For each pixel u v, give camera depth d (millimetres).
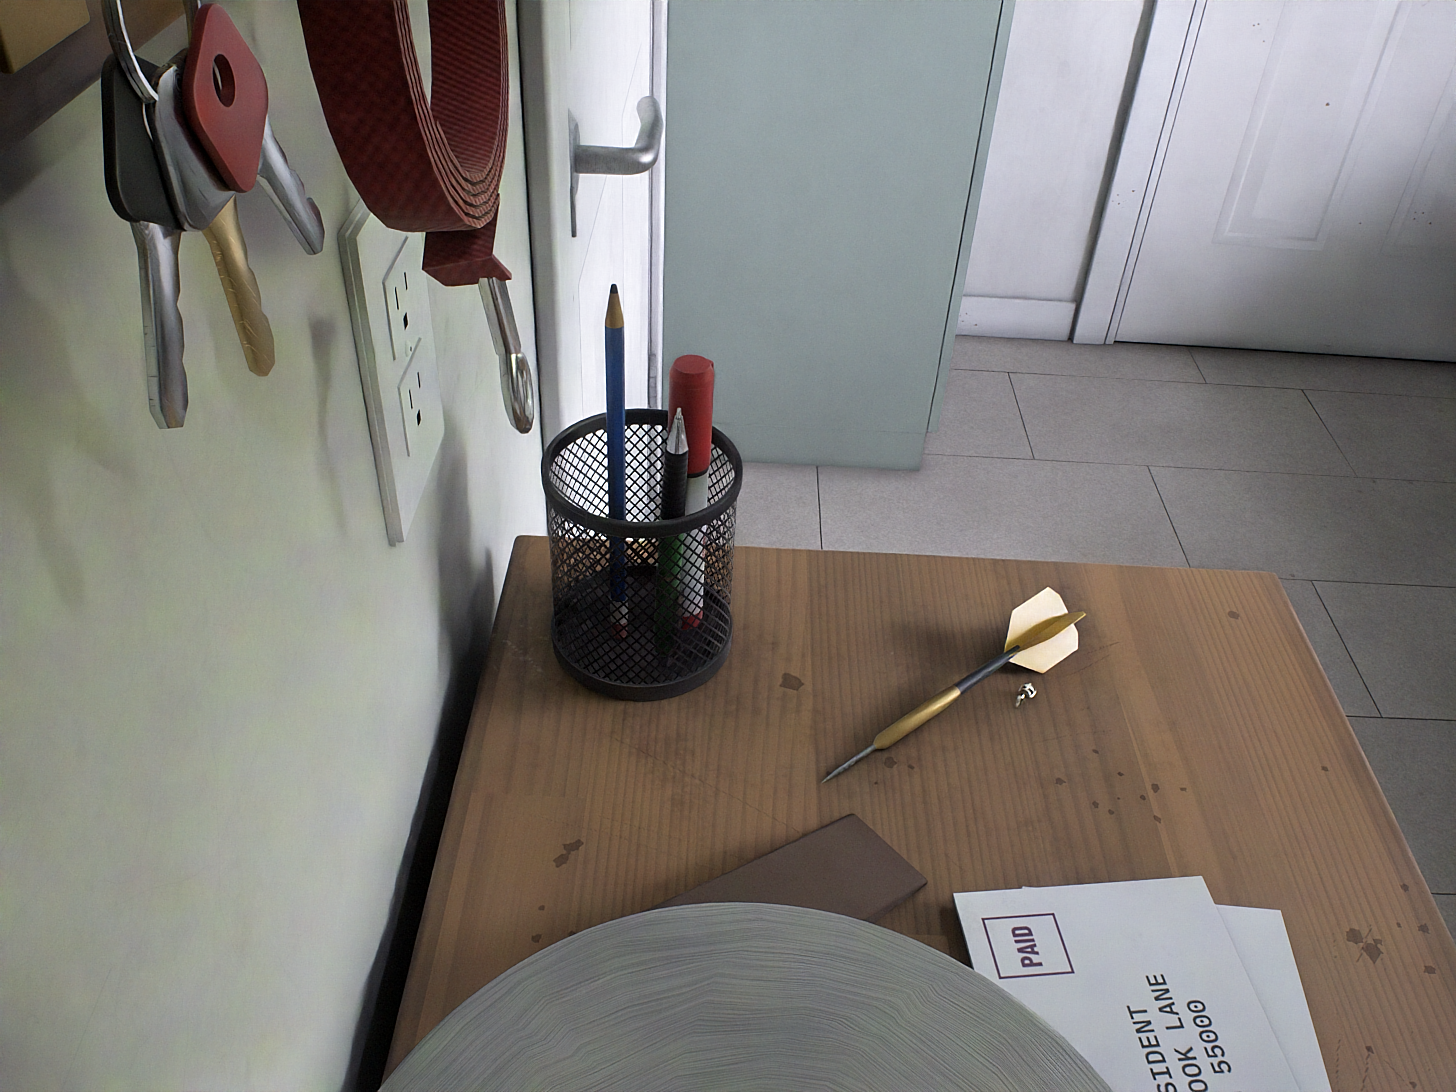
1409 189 2292
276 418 307
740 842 466
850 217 1841
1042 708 528
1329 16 2091
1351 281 2424
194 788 267
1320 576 1965
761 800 482
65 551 208
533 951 426
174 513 250
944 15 1646
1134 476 2161
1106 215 2339
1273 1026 409
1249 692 541
